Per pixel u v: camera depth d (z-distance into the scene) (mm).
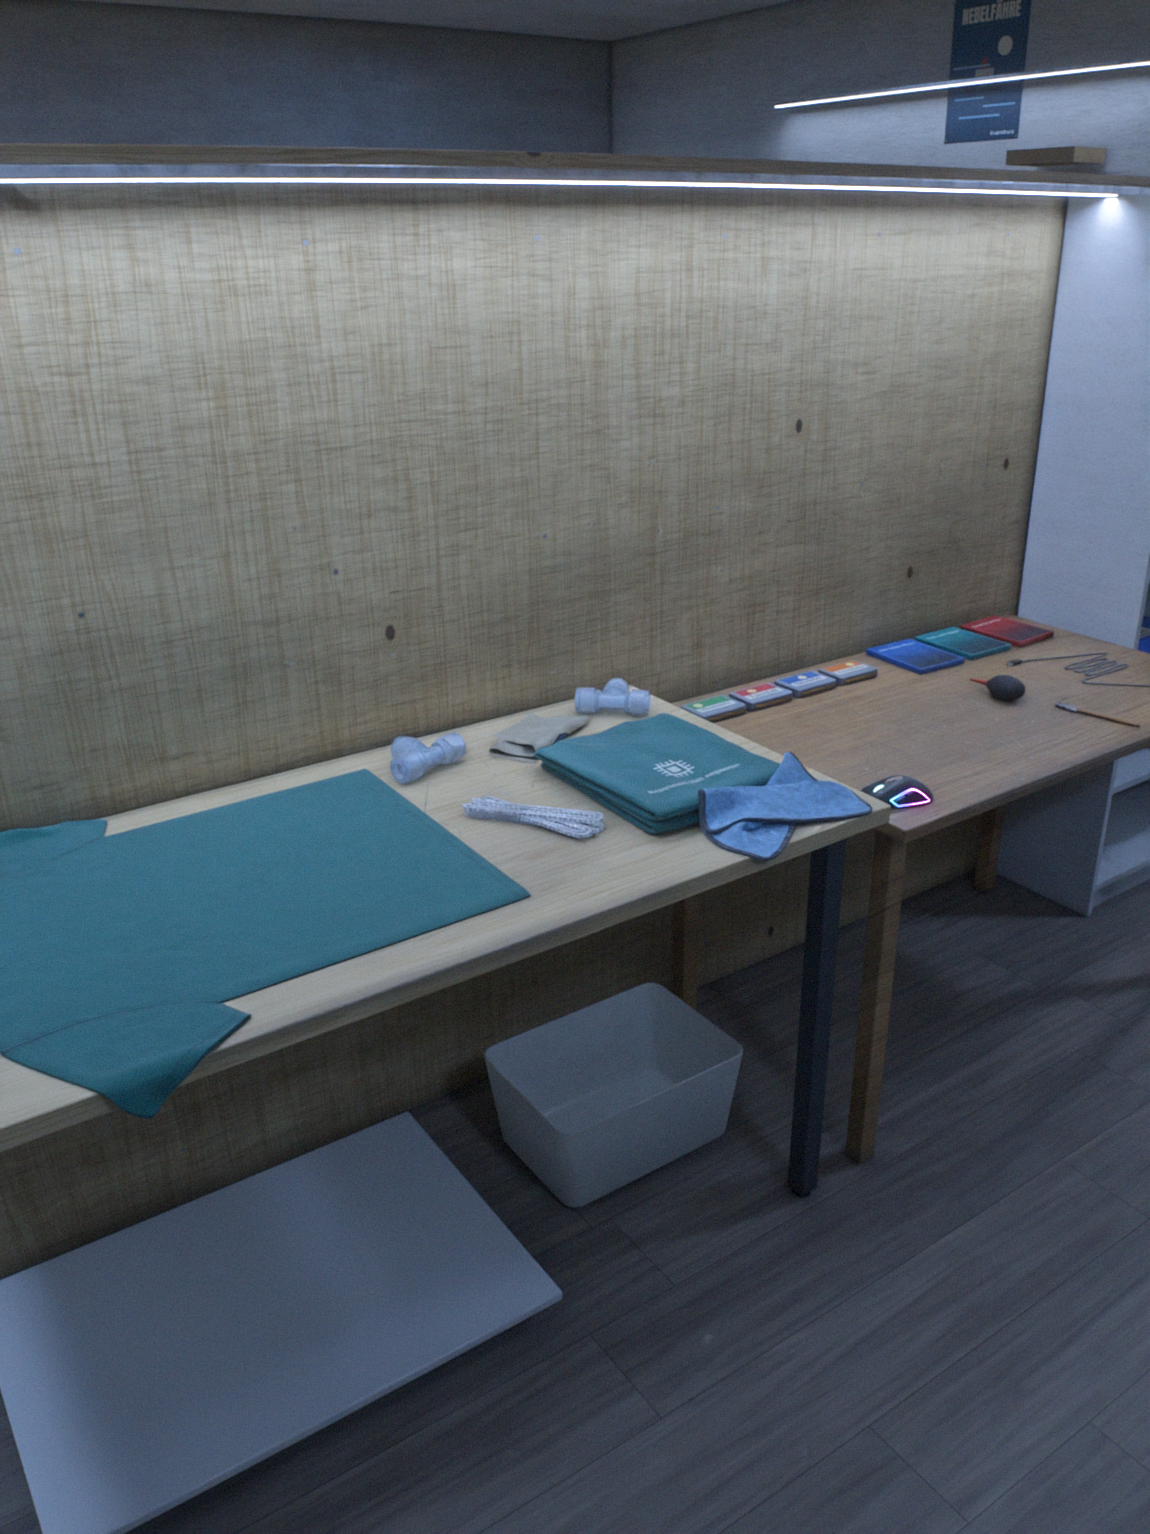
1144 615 3378
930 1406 1810
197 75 6116
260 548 1901
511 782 1987
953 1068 2555
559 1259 2091
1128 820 3419
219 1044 1347
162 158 1634
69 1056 1322
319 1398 1769
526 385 2073
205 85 6153
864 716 2399
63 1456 1680
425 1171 2208
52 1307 1924
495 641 2209
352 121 6630
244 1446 1696
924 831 1969
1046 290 2747
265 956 1505
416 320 1923
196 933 1557
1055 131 5128
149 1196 2173
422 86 6782
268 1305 1928
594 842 1787
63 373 1657
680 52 6867
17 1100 1260
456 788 1968
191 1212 2117
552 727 2134
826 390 2465
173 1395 1773
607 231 2063
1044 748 2239
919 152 5721
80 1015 1392
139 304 1684
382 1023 2348
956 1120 2404
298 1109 2301
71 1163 2062
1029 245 2667
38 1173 2032
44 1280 1975
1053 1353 1892
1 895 1653
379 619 2060
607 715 2257
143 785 1918
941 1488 1687
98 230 1623
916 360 2583
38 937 1551
